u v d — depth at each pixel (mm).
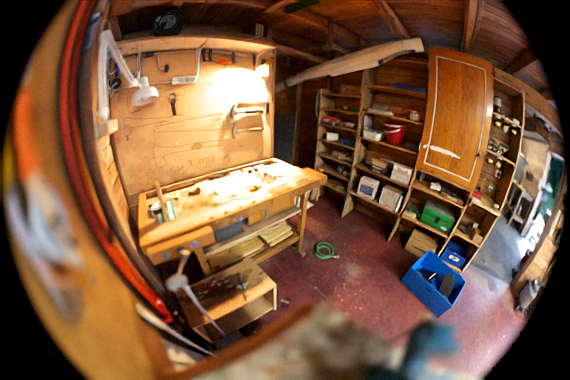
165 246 678
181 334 761
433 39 955
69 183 185
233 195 1148
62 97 115
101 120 634
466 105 824
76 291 85
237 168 1604
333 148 2478
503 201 658
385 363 183
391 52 1120
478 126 783
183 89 1080
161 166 1172
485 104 657
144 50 710
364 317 1011
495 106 608
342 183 2324
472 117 810
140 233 718
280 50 1500
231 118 1442
